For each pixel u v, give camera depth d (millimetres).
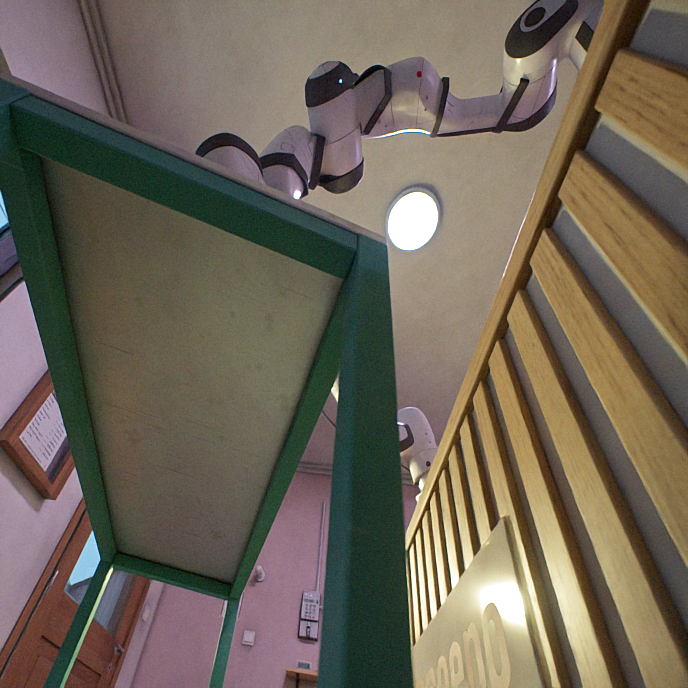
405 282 2325
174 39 1720
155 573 972
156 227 388
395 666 147
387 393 239
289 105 1821
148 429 615
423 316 2459
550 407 280
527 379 332
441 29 1578
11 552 1507
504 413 354
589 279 259
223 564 933
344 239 348
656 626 178
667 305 186
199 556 922
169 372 522
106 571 939
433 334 2537
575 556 244
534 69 682
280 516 3371
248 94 1816
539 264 312
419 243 2126
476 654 364
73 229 402
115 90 1856
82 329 493
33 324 1527
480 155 1845
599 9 614
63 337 474
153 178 327
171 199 337
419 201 1985
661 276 191
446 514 500
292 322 440
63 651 827
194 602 2929
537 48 658
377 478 197
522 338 331
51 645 1795
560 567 253
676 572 179
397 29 1596
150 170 323
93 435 642
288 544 3209
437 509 547
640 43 229
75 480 1855
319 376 449
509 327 375
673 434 178
